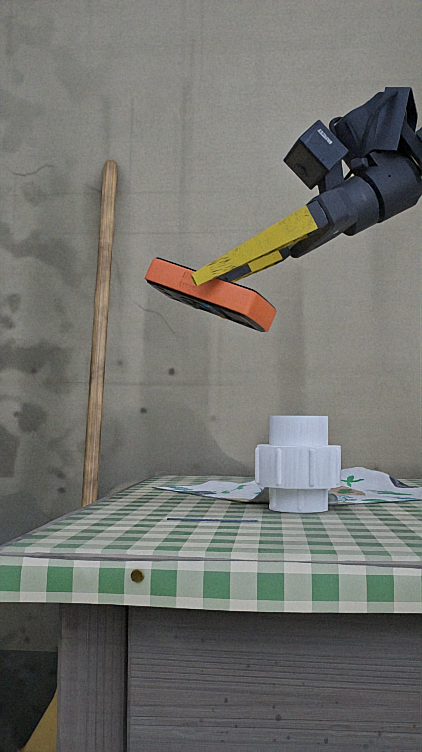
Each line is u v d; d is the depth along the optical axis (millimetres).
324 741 518
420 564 496
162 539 566
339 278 1248
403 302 1237
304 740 520
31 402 1282
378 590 492
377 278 1243
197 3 1295
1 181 1308
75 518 680
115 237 1285
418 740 513
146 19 1302
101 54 1305
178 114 1287
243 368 1254
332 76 1268
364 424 1232
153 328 1271
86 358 1278
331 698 520
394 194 776
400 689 516
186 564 508
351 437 1232
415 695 515
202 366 1260
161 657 531
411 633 517
